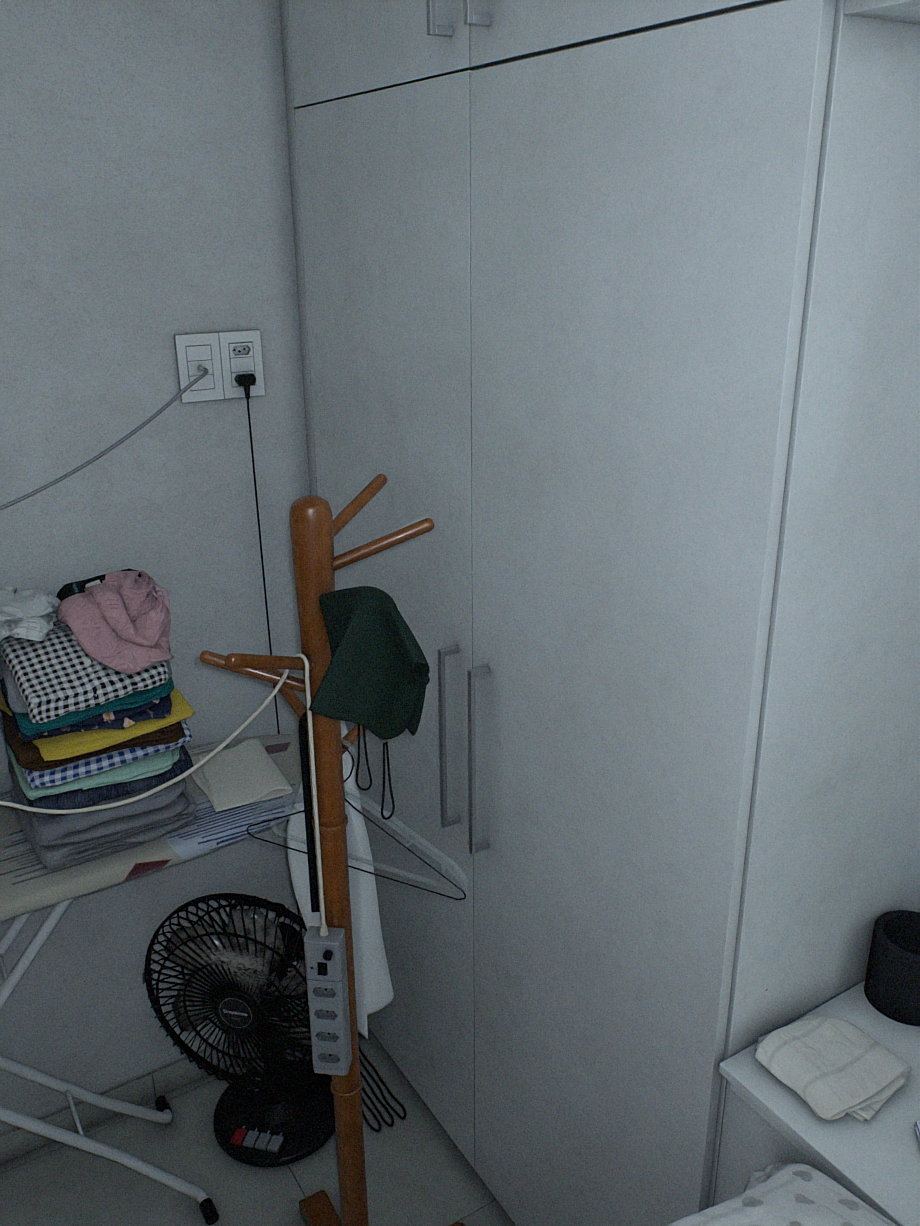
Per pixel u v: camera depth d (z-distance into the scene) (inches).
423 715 71.63
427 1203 80.44
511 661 60.30
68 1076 85.25
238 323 73.97
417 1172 83.06
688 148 41.15
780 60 36.72
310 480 80.42
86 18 63.27
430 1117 88.14
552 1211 69.81
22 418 68.17
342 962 59.71
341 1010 60.45
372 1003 67.10
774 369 39.67
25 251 65.31
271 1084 79.77
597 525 50.89
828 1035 51.82
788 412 40.09
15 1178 82.82
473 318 56.60
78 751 62.73
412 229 60.19
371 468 70.93
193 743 82.18
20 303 66.05
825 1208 42.11
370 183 63.30
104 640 63.16
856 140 37.33
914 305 41.85
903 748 51.72
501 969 69.16
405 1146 85.40
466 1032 75.96
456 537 62.90
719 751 46.59
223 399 75.06
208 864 86.34
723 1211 42.21
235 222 71.73
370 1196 81.06
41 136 63.88
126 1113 83.55
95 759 64.41
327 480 77.65
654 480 46.71
